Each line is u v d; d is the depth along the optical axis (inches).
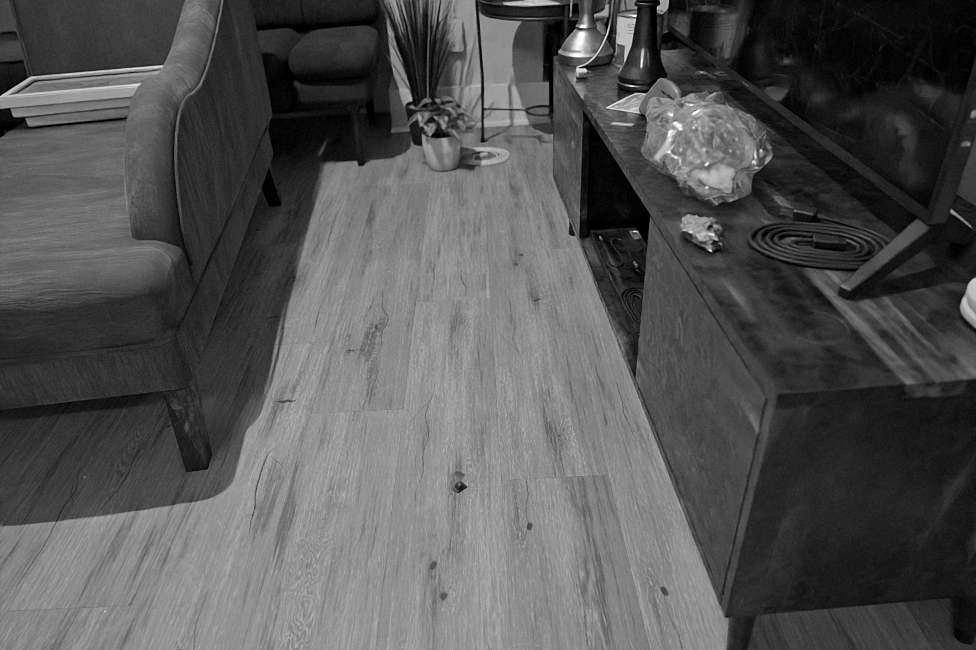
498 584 40.43
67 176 56.48
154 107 46.79
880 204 36.93
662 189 39.85
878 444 25.75
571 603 39.18
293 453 50.51
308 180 97.29
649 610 38.59
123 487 48.29
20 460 51.03
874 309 28.32
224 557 42.86
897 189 31.19
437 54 101.08
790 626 37.41
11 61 90.76
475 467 48.56
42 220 48.94
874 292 29.44
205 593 40.71
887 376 24.62
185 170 48.69
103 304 41.46
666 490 46.02
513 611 38.90
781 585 30.01
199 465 49.24
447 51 102.63
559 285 69.54
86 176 56.38
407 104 107.15
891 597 31.03
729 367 28.43
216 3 63.92
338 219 85.50
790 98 41.38
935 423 25.36
